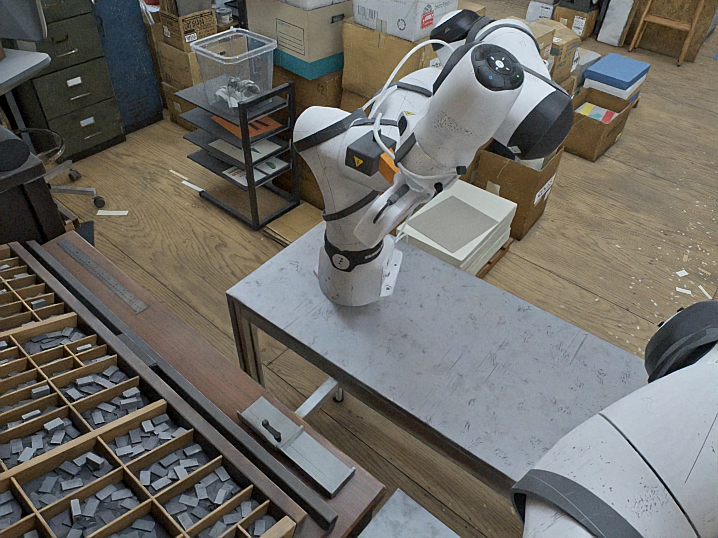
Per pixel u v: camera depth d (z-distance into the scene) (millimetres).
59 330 898
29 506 597
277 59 2298
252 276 1182
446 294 1160
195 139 2561
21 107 2913
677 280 2422
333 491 748
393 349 1043
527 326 1098
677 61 4488
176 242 2508
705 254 2568
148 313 1006
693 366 384
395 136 885
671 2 4353
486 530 1577
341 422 1834
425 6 1804
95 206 2697
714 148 3366
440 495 1653
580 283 2387
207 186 2855
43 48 2569
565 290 2350
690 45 4422
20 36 2268
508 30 845
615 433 363
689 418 345
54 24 2557
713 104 3868
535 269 2447
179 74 3044
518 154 711
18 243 1049
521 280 2389
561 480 356
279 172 2567
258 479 708
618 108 3306
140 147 3135
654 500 331
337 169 933
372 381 986
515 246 2564
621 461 347
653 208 2841
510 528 1583
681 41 4451
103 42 2850
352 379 1003
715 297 2346
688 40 4268
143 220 2623
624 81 3323
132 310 1011
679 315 468
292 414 857
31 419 710
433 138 655
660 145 3363
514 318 1114
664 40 4533
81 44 2703
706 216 2805
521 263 2474
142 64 3088
